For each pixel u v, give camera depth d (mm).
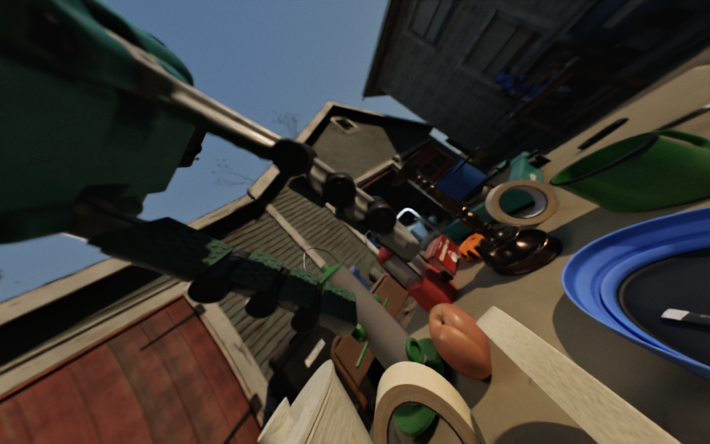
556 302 268
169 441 1449
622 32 4170
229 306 1854
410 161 387
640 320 212
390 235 82
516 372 244
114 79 61
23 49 56
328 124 4755
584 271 253
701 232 232
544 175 597
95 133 66
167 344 1641
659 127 428
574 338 231
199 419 1505
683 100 477
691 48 2844
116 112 67
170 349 1630
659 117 475
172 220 92
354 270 1856
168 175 94
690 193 274
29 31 55
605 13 4148
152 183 90
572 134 3018
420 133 6668
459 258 560
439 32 6209
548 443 199
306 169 70
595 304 226
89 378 1513
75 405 1460
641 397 186
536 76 5170
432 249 568
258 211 2559
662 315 204
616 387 195
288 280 96
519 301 303
